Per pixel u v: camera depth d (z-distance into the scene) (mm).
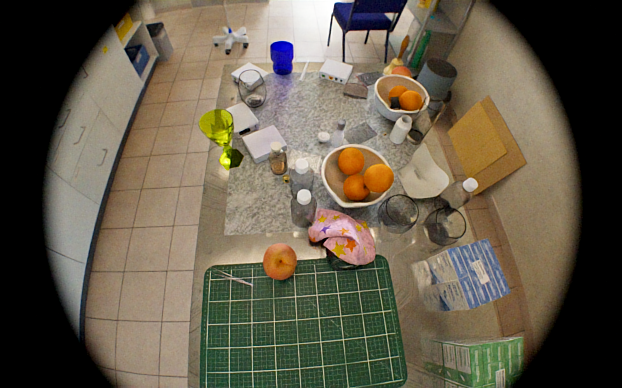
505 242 1533
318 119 771
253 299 528
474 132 1722
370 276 564
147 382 1118
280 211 625
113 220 1504
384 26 1941
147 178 1655
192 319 504
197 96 2030
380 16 1930
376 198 588
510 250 1488
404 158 721
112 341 1188
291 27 2589
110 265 1376
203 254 568
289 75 859
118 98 1588
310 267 565
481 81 1643
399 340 505
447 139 1962
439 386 467
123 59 1595
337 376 470
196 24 2584
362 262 502
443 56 1991
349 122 772
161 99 2004
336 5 1993
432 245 607
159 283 1357
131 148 1763
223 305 519
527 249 1356
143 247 1442
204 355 472
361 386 463
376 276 564
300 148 717
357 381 467
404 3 1680
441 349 501
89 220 1313
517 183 1422
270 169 679
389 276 566
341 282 554
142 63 1973
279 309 522
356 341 501
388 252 594
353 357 487
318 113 782
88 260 1334
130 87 1727
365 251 516
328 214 573
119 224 1495
